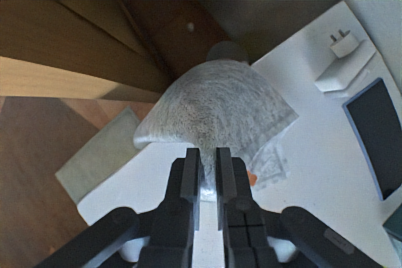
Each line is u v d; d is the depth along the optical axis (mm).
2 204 1212
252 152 157
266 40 588
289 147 250
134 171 270
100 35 304
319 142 246
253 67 241
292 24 407
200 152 106
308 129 245
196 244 277
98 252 61
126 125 1043
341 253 55
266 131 183
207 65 230
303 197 256
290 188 256
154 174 269
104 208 282
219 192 84
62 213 1158
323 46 230
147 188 272
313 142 246
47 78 158
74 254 59
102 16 406
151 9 961
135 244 72
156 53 904
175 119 143
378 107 223
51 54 155
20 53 117
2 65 105
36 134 1105
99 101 1044
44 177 1137
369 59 181
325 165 249
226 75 192
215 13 814
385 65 224
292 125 246
